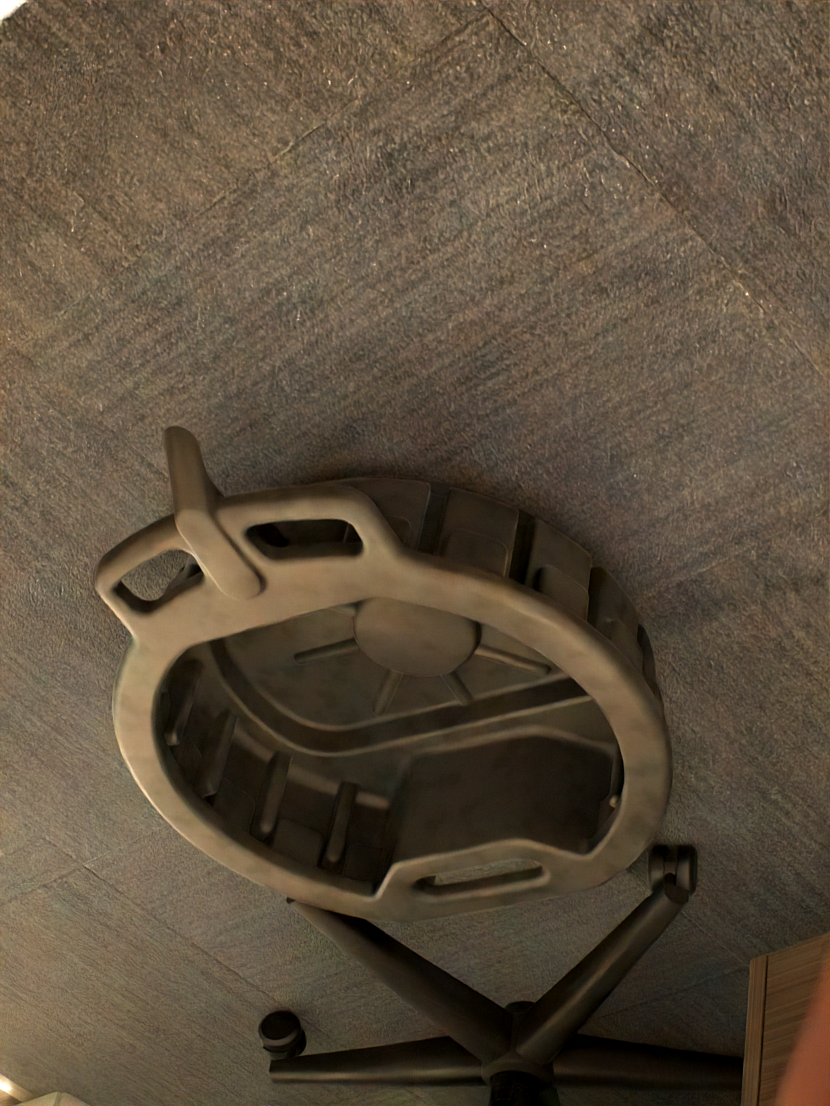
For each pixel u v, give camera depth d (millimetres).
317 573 1430
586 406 1486
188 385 1530
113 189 1405
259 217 1405
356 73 1306
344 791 1787
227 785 1720
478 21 1263
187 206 1407
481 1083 1986
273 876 1708
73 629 1759
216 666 1715
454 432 1524
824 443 1475
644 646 1570
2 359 1540
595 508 1559
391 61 1295
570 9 1246
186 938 2099
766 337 1413
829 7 1213
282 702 1782
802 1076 129
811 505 1521
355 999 2133
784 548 1558
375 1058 2057
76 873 2041
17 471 1626
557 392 1480
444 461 1547
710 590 1604
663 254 1375
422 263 1413
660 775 1533
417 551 1477
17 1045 2343
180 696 1677
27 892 2086
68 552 1688
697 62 1260
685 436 1492
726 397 1458
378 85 1312
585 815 1657
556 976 2041
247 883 2002
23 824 1993
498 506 1508
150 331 1497
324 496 1383
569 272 1399
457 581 1416
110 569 1462
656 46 1256
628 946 1817
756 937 1941
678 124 1297
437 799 1701
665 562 1589
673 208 1349
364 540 1399
